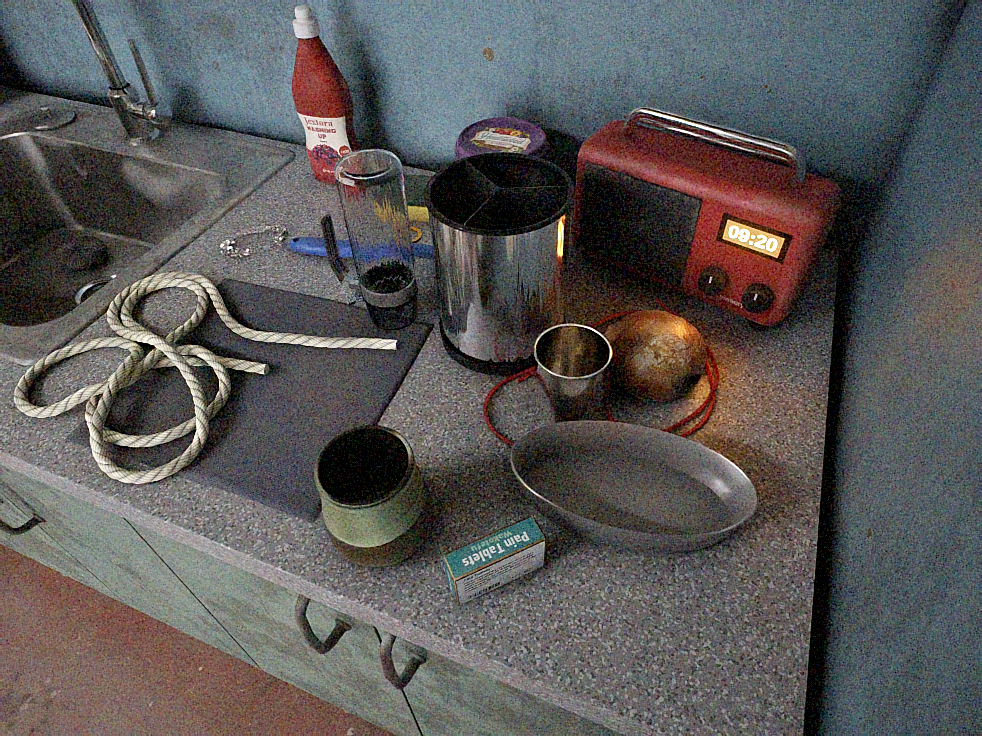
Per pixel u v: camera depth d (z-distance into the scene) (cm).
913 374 44.3
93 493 56.4
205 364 65.4
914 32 60.2
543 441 55.3
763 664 44.6
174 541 73.8
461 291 57.5
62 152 103.3
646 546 49.3
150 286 73.9
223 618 95.5
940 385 39.2
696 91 71.5
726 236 61.4
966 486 32.4
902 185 61.7
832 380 67.5
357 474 51.4
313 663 92.6
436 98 85.0
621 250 70.2
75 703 127.4
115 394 61.0
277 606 76.5
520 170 61.0
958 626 29.4
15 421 61.5
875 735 34.5
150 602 111.8
